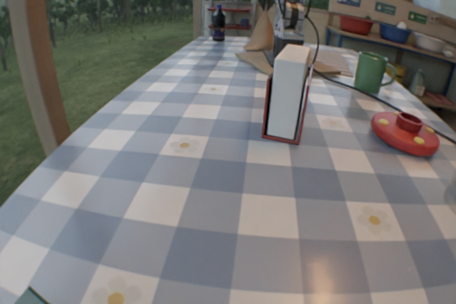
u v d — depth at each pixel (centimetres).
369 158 37.1
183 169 33.0
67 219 24.4
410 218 26.7
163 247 23.0
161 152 36.0
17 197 25.9
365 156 37.5
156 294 18.9
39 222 23.4
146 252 22.3
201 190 29.9
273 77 35.0
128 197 28.1
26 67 61.5
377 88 62.4
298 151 37.8
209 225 25.6
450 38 228.3
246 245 23.8
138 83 60.4
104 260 21.0
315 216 27.2
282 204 28.6
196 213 26.9
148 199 28.1
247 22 230.4
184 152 36.2
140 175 31.5
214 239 24.2
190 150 36.7
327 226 26.0
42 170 30.8
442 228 25.1
